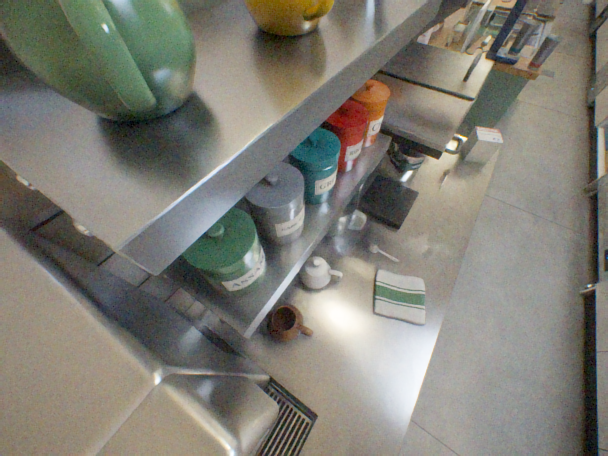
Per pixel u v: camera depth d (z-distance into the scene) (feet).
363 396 2.070
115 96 0.486
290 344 2.277
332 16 1.009
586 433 4.269
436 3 1.282
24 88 0.652
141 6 0.437
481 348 4.985
